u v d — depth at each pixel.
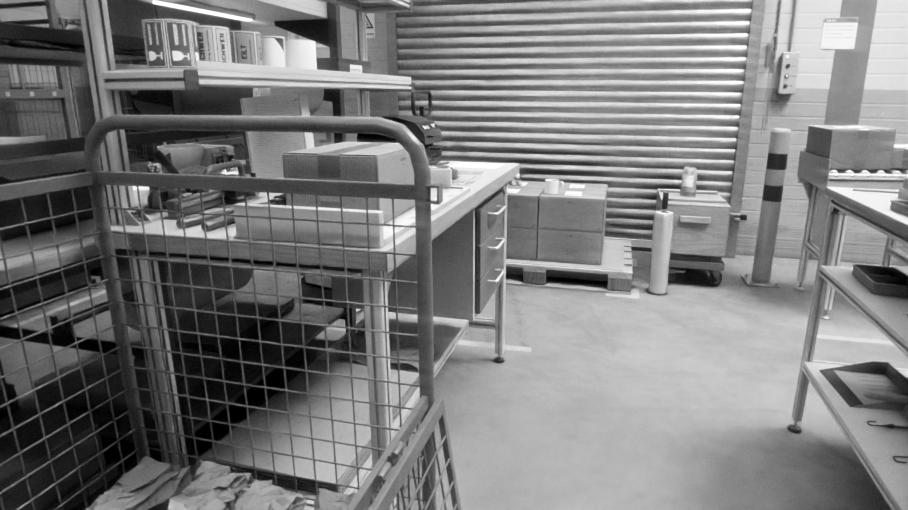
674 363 2.584
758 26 3.836
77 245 1.287
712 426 2.088
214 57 1.336
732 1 3.849
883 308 1.499
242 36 1.433
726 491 1.741
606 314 3.161
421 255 0.964
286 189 1.005
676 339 2.839
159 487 1.096
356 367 1.996
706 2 3.889
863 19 3.765
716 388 2.361
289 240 1.129
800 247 4.228
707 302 3.348
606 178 4.359
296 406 1.742
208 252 1.088
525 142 4.444
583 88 4.233
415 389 1.936
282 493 1.087
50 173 1.292
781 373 2.488
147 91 1.611
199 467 1.152
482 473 1.827
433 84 4.501
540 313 3.173
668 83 4.081
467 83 4.434
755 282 3.678
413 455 0.870
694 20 3.938
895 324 1.392
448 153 4.615
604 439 2.011
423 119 2.365
